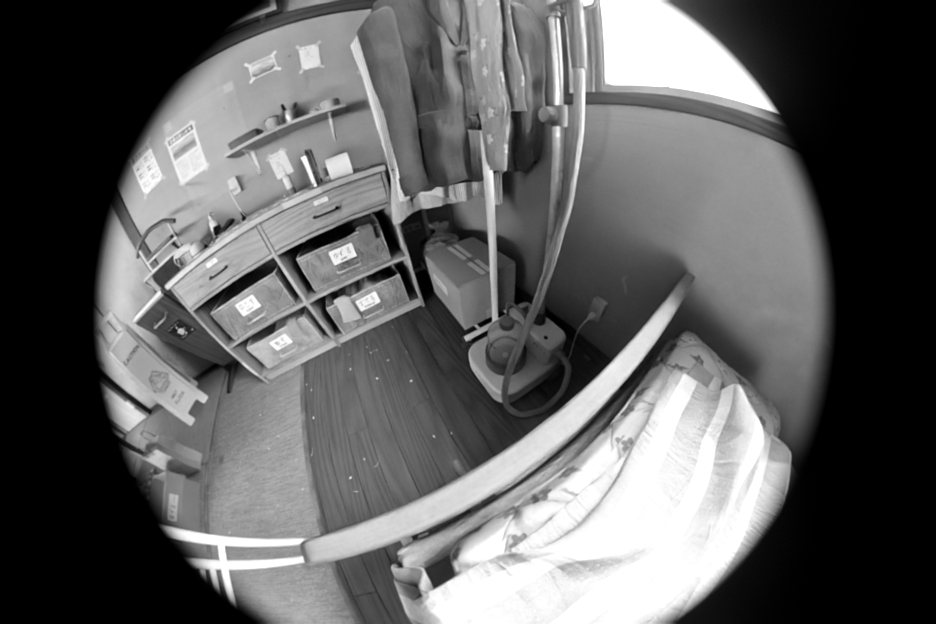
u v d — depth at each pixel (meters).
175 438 0.579
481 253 0.972
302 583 0.278
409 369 0.961
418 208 0.831
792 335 0.147
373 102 0.434
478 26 0.203
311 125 0.736
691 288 0.395
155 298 0.371
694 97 0.187
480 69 0.283
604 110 0.366
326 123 0.773
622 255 0.566
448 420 0.771
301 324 0.928
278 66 0.420
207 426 0.704
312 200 0.649
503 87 0.279
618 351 0.729
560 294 0.921
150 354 0.491
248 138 0.514
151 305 0.363
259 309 0.748
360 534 0.126
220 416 0.768
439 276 0.969
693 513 0.108
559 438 0.180
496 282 0.824
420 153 0.534
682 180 0.304
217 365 1.074
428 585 0.139
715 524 0.074
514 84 0.288
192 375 0.938
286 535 0.407
